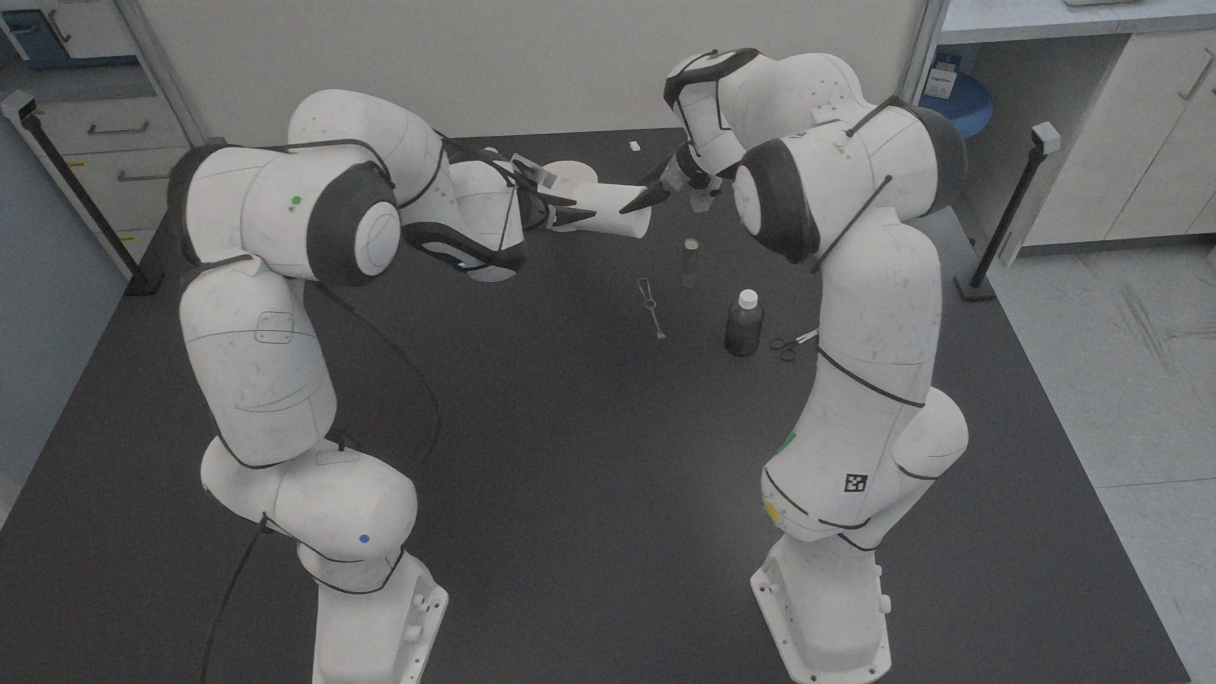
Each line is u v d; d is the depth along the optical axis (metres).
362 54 1.680
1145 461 2.068
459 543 1.167
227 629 1.091
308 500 0.798
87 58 1.804
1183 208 2.375
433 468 1.254
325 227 0.641
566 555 1.149
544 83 1.752
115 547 1.178
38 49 1.766
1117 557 1.124
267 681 1.043
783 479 0.807
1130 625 1.060
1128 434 2.124
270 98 1.752
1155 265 2.545
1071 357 2.304
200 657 1.066
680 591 1.109
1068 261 2.568
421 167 0.807
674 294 1.494
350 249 0.650
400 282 1.536
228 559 1.160
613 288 1.509
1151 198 2.332
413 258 1.580
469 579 1.129
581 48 1.690
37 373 1.904
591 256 1.570
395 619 1.006
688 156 1.221
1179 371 2.260
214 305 0.642
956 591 1.098
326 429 0.766
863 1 1.634
